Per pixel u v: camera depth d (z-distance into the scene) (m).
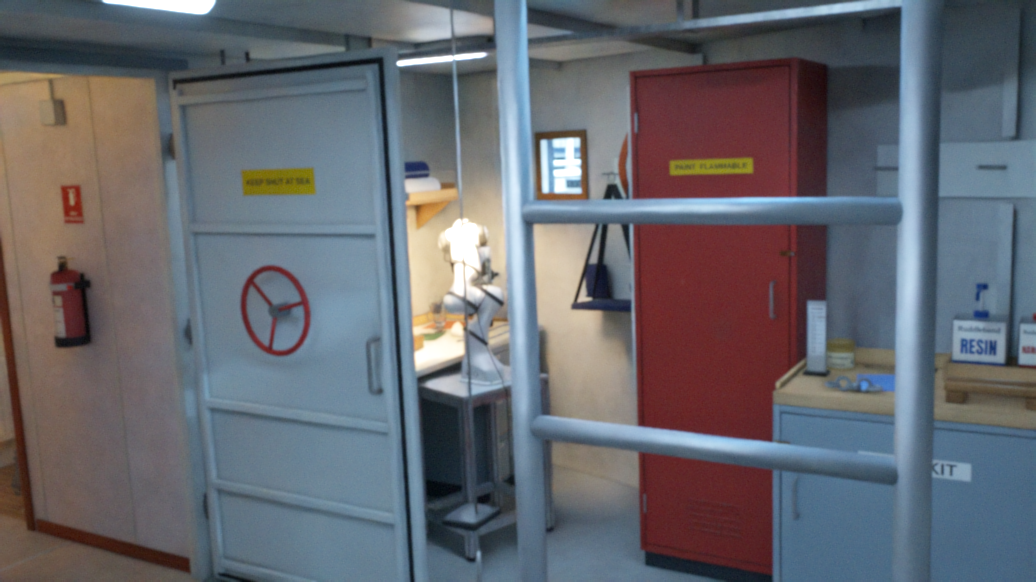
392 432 3.151
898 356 0.924
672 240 3.450
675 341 3.502
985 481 2.624
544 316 4.901
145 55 3.454
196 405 3.718
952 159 3.180
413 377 3.130
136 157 3.648
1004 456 2.590
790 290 3.261
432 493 4.601
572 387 4.825
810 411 2.841
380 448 3.220
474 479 1.679
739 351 3.384
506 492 4.292
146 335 3.773
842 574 2.865
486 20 3.064
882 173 3.395
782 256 3.257
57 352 4.086
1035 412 2.564
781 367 3.315
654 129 3.422
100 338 3.923
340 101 3.087
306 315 3.205
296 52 3.752
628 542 3.975
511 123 1.096
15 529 4.400
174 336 3.644
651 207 1.029
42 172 3.955
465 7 2.552
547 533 4.102
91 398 4.013
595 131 4.497
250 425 3.524
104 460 4.031
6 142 4.049
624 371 4.565
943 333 3.297
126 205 3.718
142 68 3.432
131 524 3.995
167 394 3.761
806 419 2.850
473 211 5.183
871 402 2.746
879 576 2.809
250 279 3.314
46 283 4.053
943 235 3.255
